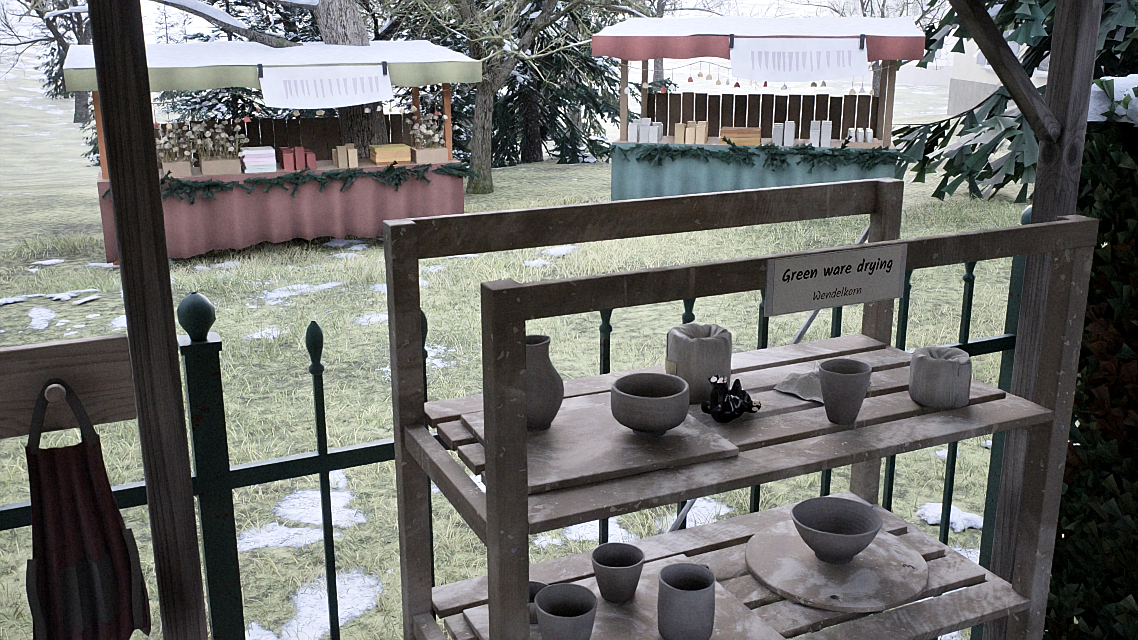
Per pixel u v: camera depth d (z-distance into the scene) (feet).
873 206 6.300
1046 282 7.183
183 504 5.047
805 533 5.795
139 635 10.727
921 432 5.035
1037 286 7.247
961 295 23.256
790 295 4.402
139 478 14.161
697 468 4.645
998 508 7.800
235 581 5.756
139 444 15.044
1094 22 6.780
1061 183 7.008
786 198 6.018
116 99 4.502
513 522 4.124
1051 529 5.524
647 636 5.196
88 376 4.725
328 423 16.206
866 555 5.960
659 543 6.177
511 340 3.928
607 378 5.776
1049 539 5.537
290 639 10.658
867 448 4.854
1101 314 7.706
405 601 5.575
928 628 5.333
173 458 4.973
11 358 4.575
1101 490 8.141
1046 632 8.457
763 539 6.140
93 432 4.656
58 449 4.615
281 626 10.894
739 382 5.230
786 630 5.318
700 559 5.997
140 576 4.869
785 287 4.381
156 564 5.071
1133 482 7.761
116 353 4.752
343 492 13.888
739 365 5.981
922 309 22.173
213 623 5.762
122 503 5.451
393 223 5.031
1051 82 6.957
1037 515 5.484
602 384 5.684
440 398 17.198
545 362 4.891
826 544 5.738
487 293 3.894
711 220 5.840
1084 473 8.230
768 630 5.245
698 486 4.471
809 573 5.771
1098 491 8.112
